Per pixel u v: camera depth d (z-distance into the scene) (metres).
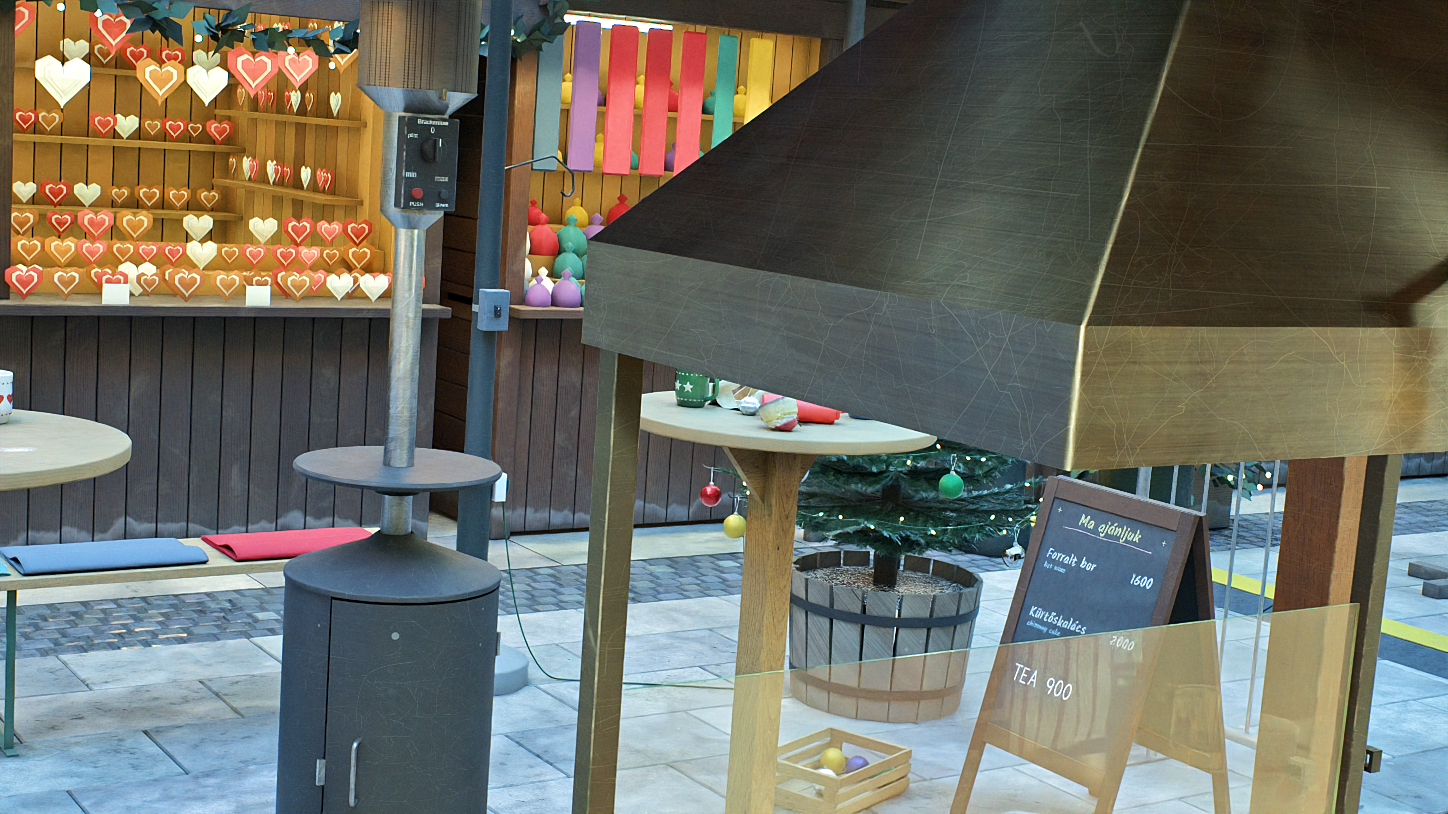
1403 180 1.120
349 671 3.643
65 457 3.180
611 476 1.363
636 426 1.368
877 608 5.682
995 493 6.139
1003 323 0.960
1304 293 1.017
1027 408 0.946
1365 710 1.890
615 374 1.353
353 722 3.655
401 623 3.632
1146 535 4.665
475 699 3.762
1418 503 10.377
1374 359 1.039
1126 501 4.736
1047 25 1.167
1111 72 1.081
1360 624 1.876
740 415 4.200
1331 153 1.095
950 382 0.994
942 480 5.401
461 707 3.730
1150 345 0.942
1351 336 1.025
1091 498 4.830
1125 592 4.674
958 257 1.022
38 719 5.233
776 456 4.229
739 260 1.157
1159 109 1.031
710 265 1.177
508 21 5.588
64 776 4.816
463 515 5.777
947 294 1.001
